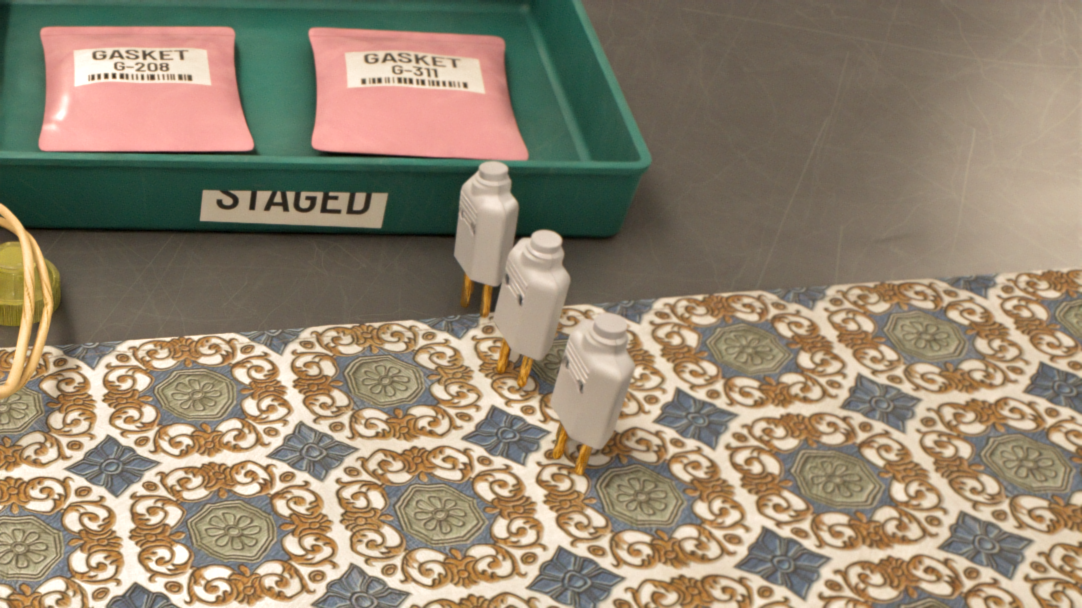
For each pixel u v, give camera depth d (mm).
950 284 647
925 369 606
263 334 618
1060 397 595
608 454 568
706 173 709
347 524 541
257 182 648
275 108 738
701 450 570
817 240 672
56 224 666
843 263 659
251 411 584
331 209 657
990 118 748
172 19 802
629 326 624
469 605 515
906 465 566
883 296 640
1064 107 756
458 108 711
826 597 518
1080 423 584
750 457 568
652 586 521
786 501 551
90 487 552
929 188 702
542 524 542
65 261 654
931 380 601
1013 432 580
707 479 559
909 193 699
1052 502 553
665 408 587
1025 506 551
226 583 519
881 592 520
